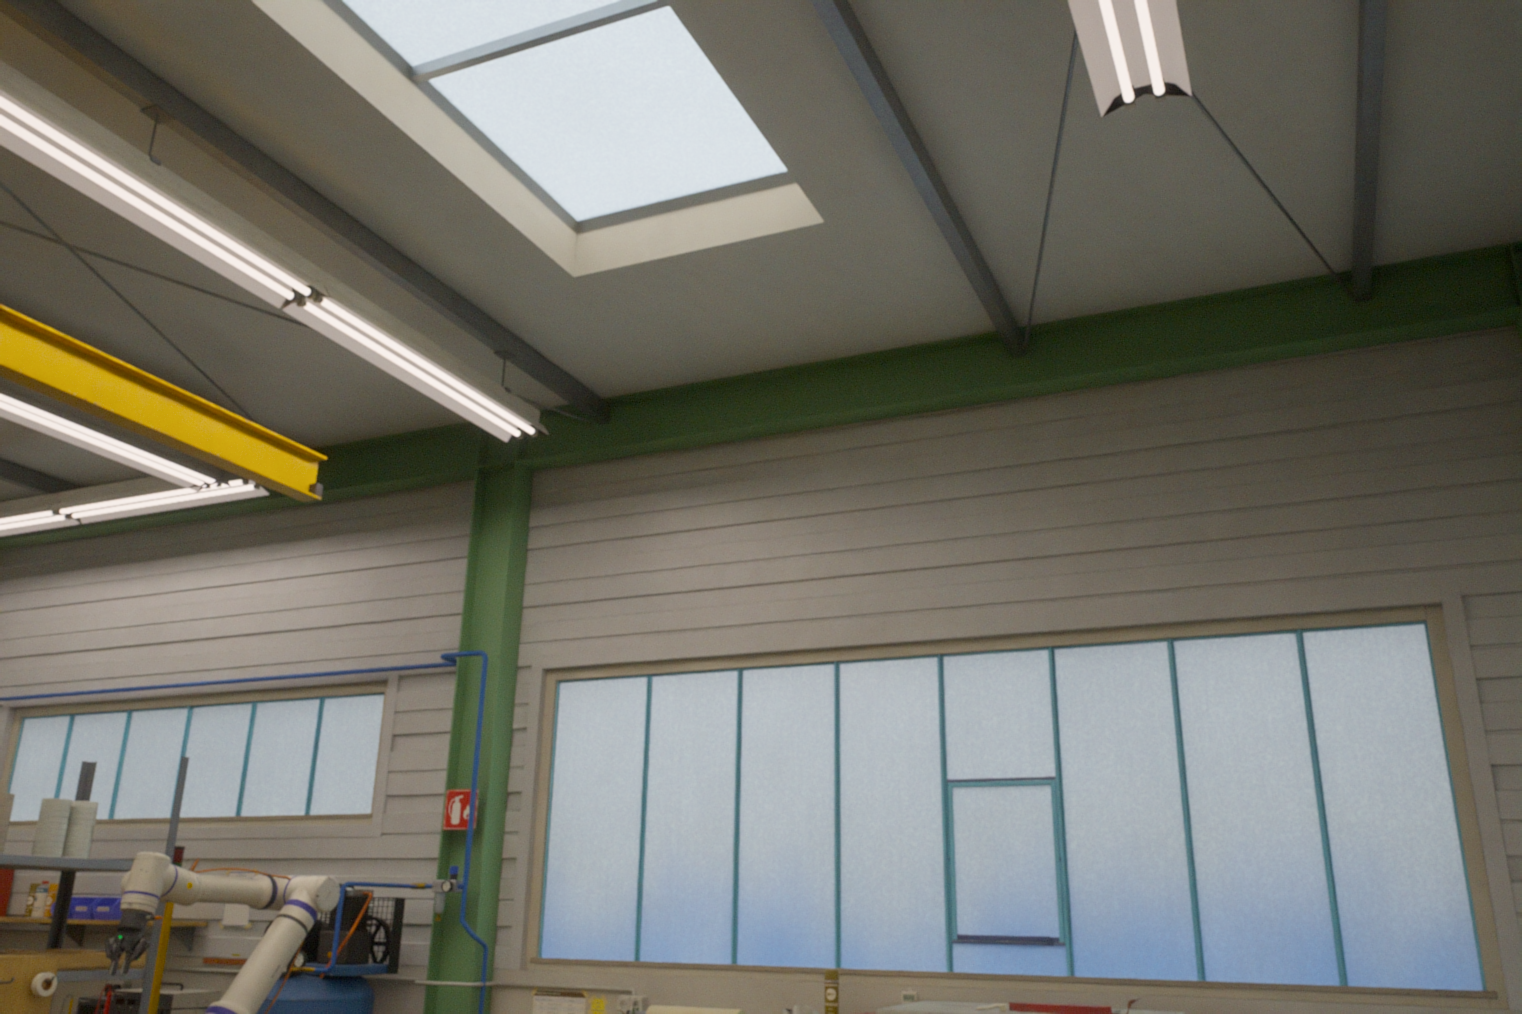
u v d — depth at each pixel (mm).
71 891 4382
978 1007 4654
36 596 8506
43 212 5065
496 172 5023
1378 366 5317
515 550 6789
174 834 4254
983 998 5197
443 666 6817
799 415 6324
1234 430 5486
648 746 6285
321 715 7229
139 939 3601
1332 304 5384
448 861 6373
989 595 5719
